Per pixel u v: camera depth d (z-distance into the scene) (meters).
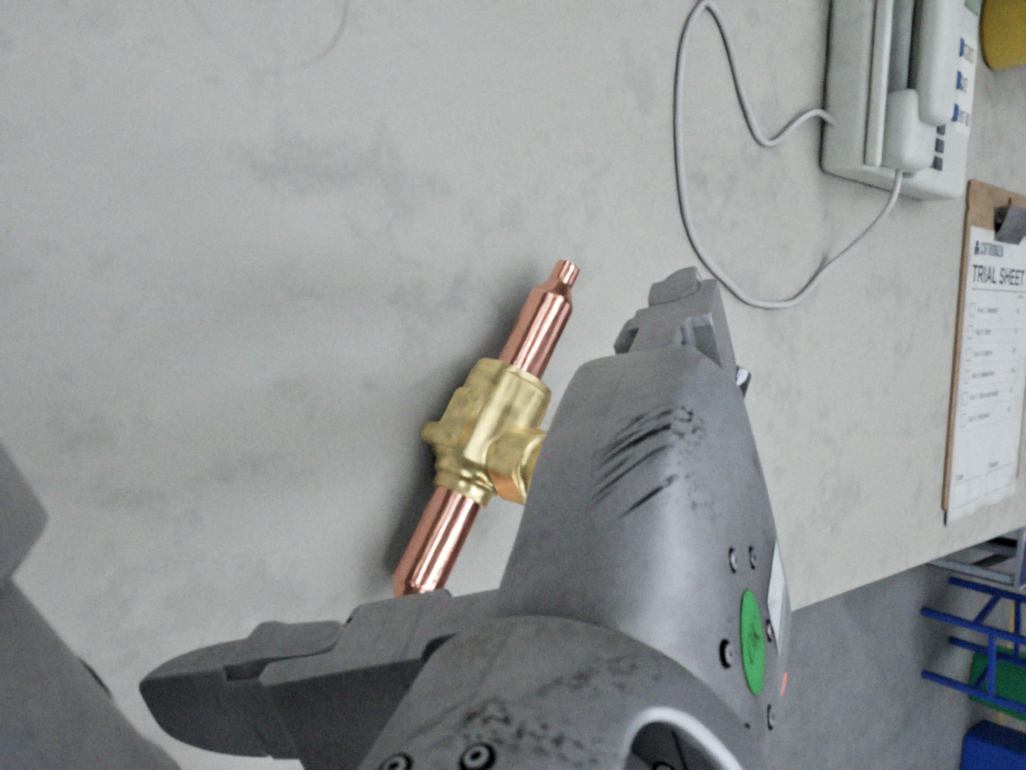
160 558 0.273
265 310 0.289
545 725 0.093
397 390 0.331
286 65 0.285
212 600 0.286
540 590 0.126
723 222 0.477
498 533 0.378
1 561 0.068
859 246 0.599
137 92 0.253
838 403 0.601
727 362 0.206
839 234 0.576
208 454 0.280
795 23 0.509
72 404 0.250
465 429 0.322
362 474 0.324
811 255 0.552
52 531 0.249
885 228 0.626
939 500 0.763
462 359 0.353
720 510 0.136
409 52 0.319
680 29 0.432
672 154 0.438
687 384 0.151
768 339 0.525
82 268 0.248
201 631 0.285
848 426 0.617
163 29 0.257
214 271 0.275
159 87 0.258
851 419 0.619
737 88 0.471
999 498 0.876
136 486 0.265
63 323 0.246
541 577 0.128
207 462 0.280
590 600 0.120
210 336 0.277
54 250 0.242
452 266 0.344
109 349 0.255
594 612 0.118
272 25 0.281
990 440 0.836
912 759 3.005
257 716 0.161
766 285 0.517
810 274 0.554
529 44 0.361
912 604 2.850
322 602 0.317
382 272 0.321
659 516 0.127
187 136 0.265
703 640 0.120
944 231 0.707
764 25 0.486
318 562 0.314
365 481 0.325
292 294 0.296
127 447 0.262
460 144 0.341
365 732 0.150
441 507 0.323
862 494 0.646
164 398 0.268
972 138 0.730
